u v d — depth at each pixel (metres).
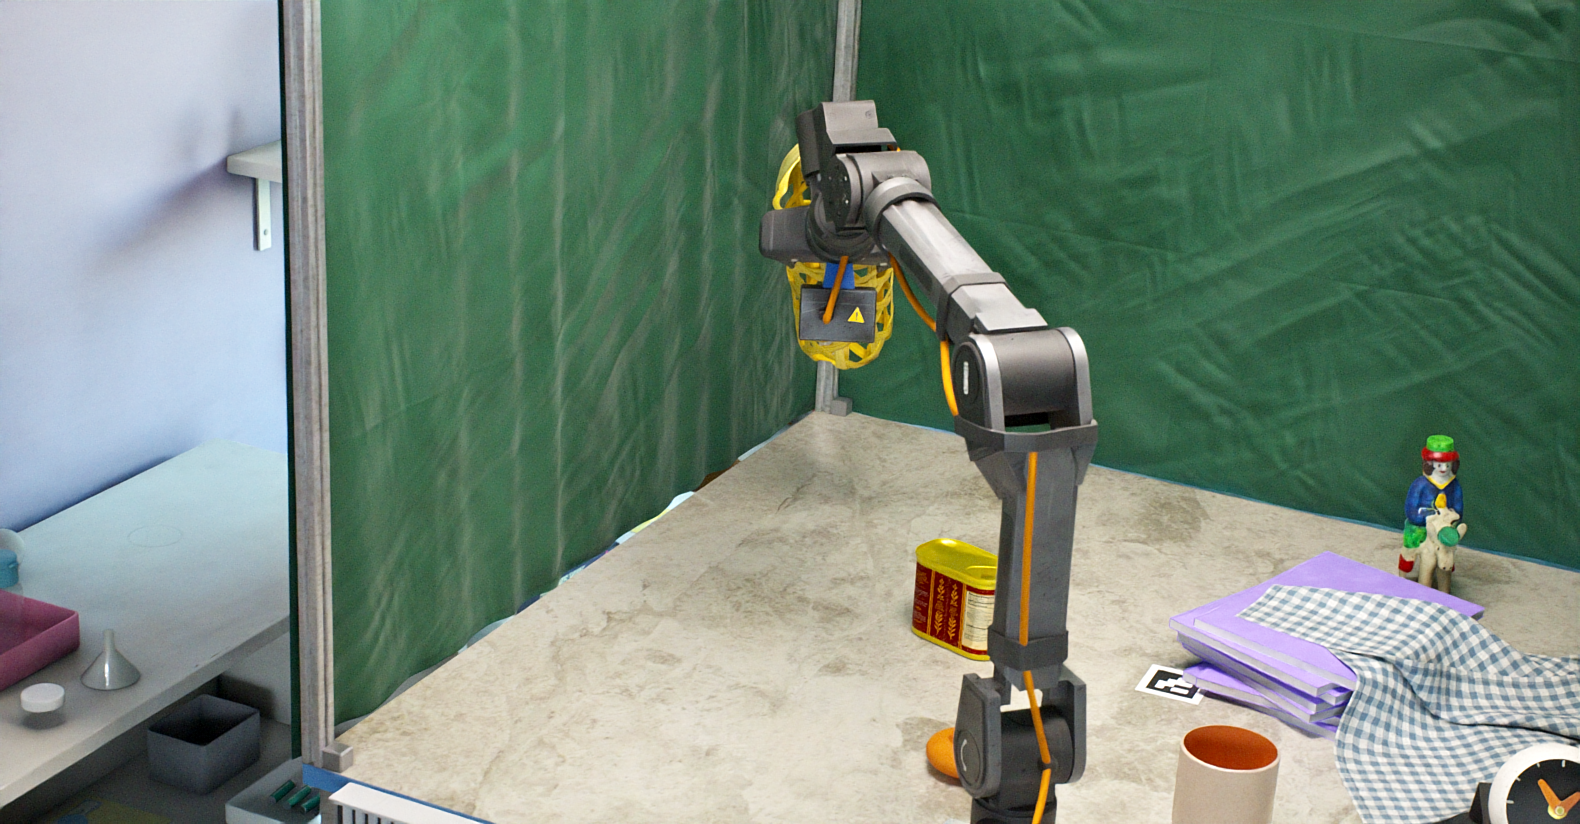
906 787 2.053
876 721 2.159
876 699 2.198
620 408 2.446
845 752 2.104
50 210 2.465
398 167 2.004
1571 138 2.417
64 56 2.439
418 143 2.021
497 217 2.158
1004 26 2.646
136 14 2.522
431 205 2.058
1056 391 1.762
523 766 2.055
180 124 2.619
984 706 1.791
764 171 2.625
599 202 2.320
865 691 2.212
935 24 2.677
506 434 2.246
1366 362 2.580
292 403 1.935
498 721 2.126
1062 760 1.818
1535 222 2.456
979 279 1.826
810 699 2.192
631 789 2.028
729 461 2.693
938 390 2.819
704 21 2.431
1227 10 2.529
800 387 2.839
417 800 1.998
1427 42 2.451
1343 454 2.622
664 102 2.388
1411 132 2.485
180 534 2.488
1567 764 1.928
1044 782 1.798
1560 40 2.392
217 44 2.648
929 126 2.717
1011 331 1.775
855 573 2.449
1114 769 2.100
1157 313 2.666
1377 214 2.525
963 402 1.775
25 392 2.486
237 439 2.824
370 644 2.108
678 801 2.013
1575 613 2.446
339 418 2.006
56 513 2.566
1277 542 2.575
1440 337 2.538
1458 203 2.487
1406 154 2.494
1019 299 2.737
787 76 2.641
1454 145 2.472
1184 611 2.404
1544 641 2.382
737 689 2.203
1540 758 1.924
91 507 2.540
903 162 1.969
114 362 2.601
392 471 2.092
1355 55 2.483
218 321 2.747
